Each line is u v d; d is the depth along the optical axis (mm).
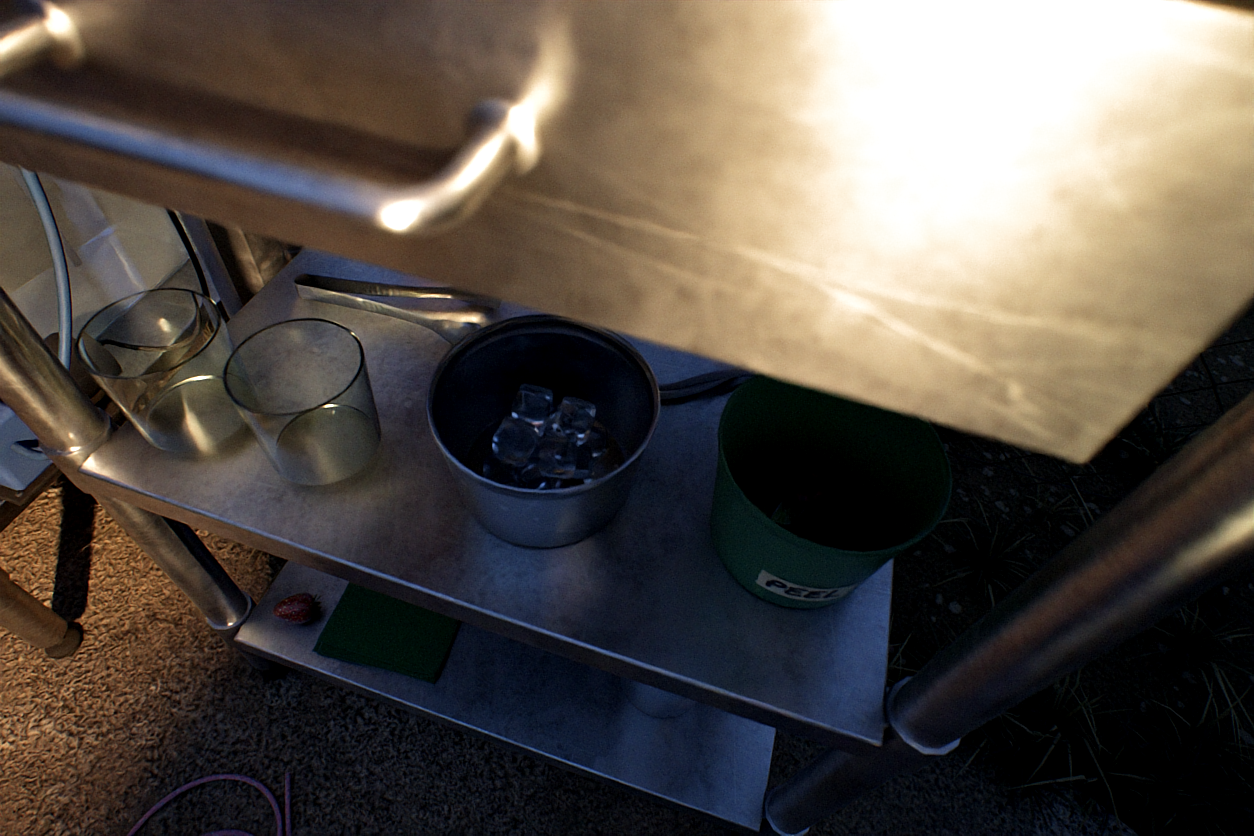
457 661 694
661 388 542
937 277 152
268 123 177
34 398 425
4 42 164
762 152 144
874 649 426
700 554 459
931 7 116
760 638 424
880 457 455
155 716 781
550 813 753
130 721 776
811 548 362
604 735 661
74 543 906
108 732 767
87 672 805
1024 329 155
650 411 440
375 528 451
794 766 805
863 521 479
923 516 400
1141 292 141
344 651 685
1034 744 805
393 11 145
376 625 704
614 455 502
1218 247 130
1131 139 121
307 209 138
